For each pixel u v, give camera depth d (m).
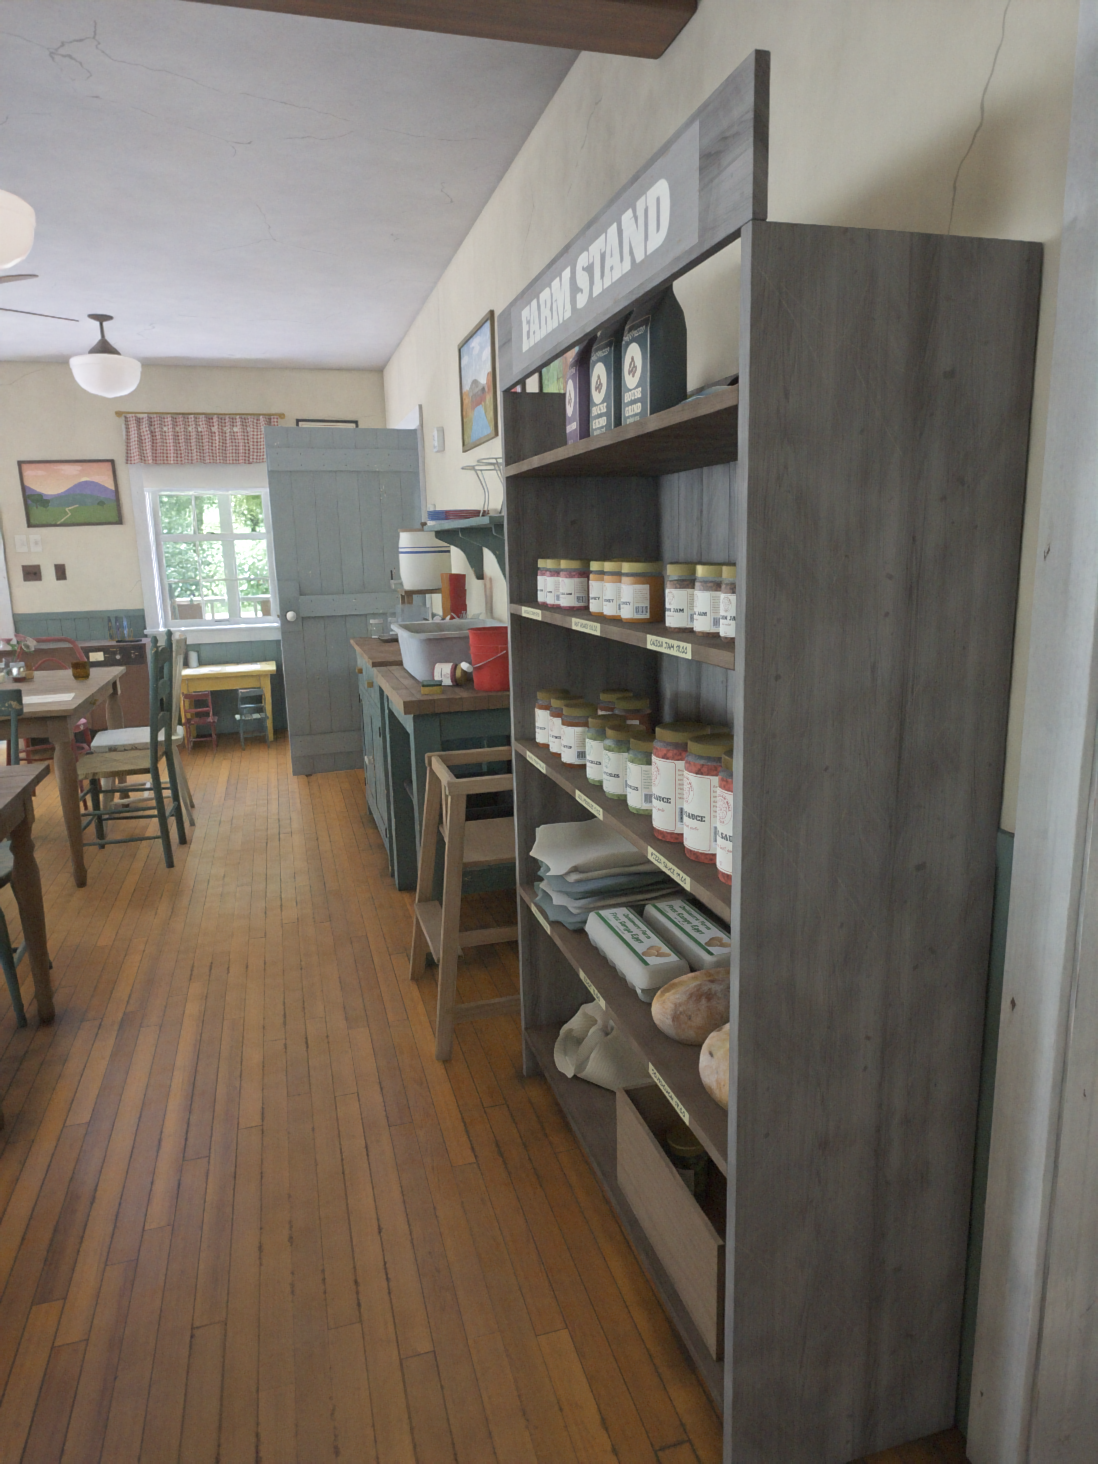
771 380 1.028
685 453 1.629
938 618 1.146
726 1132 1.311
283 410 6.742
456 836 2.432
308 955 3.147
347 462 5.371
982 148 1.173
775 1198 1.246
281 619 5.395
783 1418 1.325
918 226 1.296
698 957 1.727
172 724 4.635
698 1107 1.371
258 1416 1.476
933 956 1.244
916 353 1.071
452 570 4.865
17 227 2.783
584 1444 1.416
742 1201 1.231
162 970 3.062
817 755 1.135
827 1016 1.213
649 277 1.251
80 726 5.027
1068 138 1.050
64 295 4.679
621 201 1.321
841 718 1.134
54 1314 1.684
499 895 3.642
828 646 1.111
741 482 1.054
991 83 1.151
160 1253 1.824
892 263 1.042
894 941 1.221
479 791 2.438
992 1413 1.318
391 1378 1.537
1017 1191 1.235
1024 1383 1.254
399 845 3.676
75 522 6.495
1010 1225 1.252
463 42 2.420
